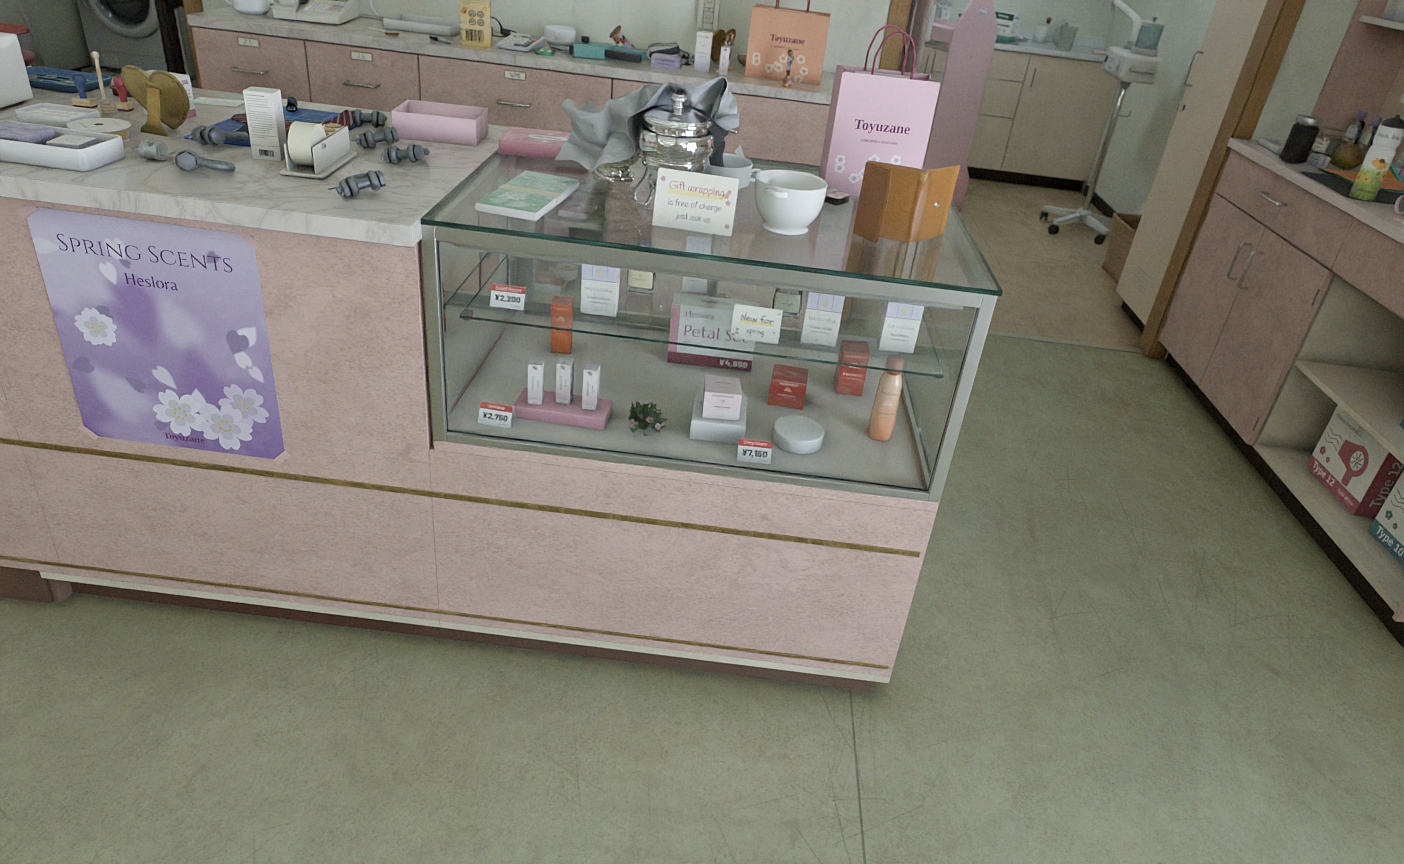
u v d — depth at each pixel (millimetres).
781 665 1804
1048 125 5512
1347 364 2680
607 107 1551
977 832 1630
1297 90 3063
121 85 1691
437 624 1807
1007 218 5058
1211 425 3124
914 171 1481
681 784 1650
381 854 1475
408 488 1642
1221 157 3194
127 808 1496
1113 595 2259
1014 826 1649
